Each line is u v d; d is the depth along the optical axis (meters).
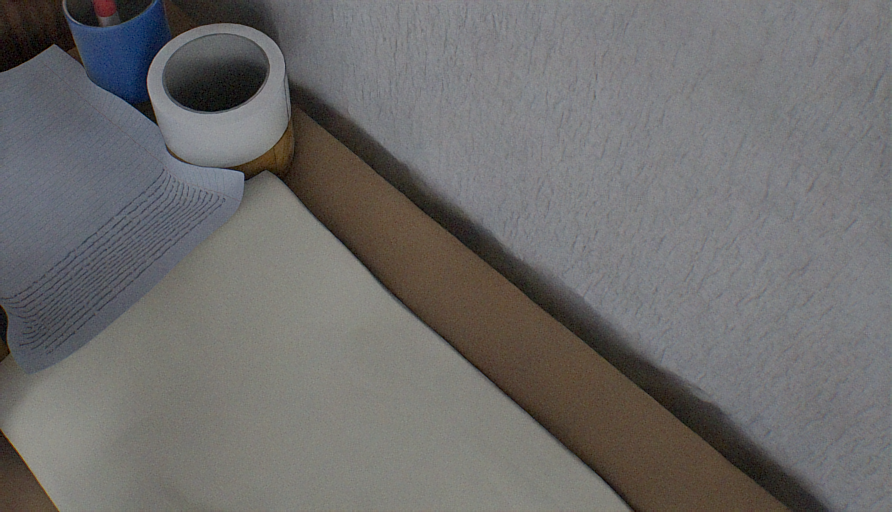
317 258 0.602
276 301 0.587
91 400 0.542
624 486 0.501
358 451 0.524
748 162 0.416
